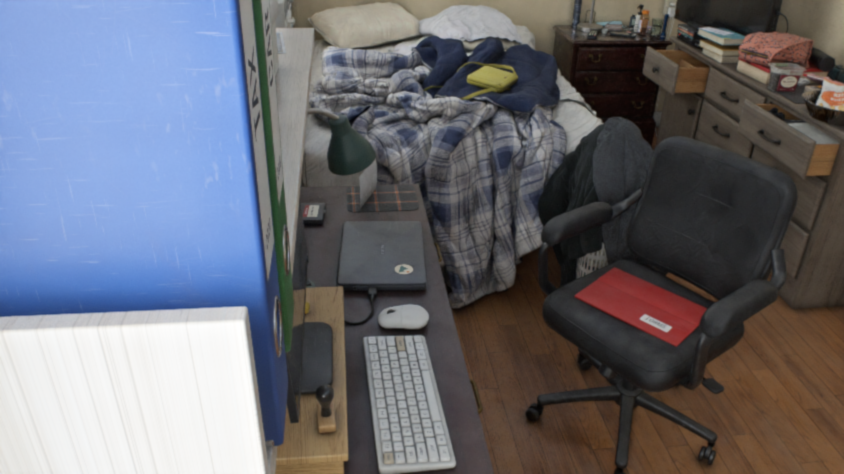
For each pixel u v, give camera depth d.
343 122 1.470
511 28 4.087
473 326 2.824
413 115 2.837
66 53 0.263
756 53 3.124
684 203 2.170
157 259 0.312
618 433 2.157
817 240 2.805
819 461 2.210
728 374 2.587
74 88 0.270
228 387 0.312
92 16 0.258
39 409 0.306
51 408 0.307
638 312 2.061
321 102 2.938
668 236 2.211
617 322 2.033
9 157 0.281
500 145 2.756
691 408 2.423
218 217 0.305
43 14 0.255
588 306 2.101
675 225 2.195
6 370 0.294
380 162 2.707
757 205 1.972
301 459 1.058
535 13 4.498
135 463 0.329
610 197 2.463
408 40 4.256
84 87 0.271
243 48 0.277
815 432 2.325
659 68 3.738
